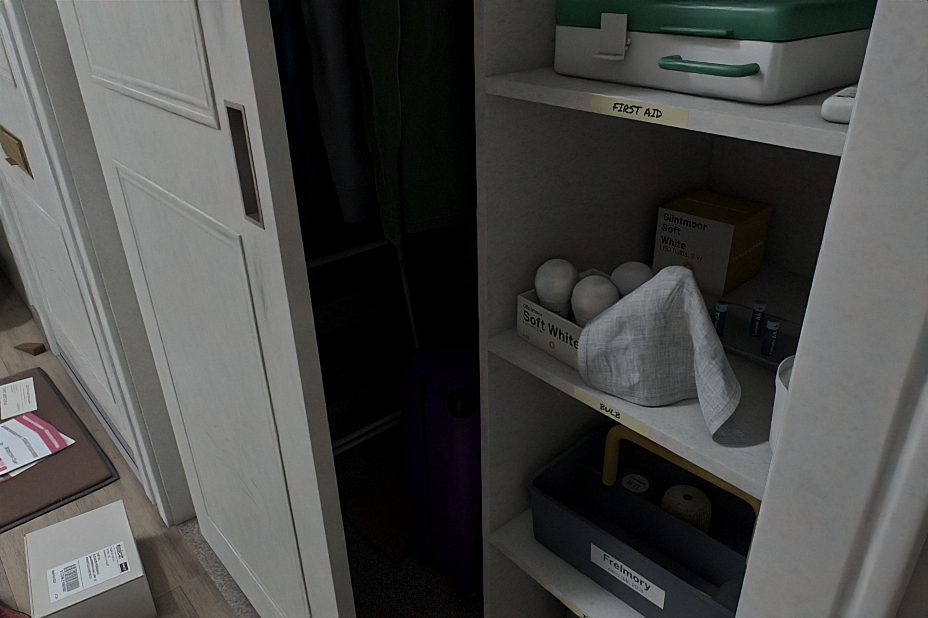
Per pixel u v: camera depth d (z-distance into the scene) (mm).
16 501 1735
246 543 1293
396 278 1738
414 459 1376
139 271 1246
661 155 1062
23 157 1616
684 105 614
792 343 904
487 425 1010
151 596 1433
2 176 2058
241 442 1092
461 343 1353
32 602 1321
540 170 895
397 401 2033
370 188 1119
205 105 752
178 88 804
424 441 1313
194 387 1211
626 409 788
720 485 923
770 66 589
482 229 873
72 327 1951
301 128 1120
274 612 1300
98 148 1185
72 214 1303
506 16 772
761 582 313
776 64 587
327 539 926
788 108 593
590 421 1195
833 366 254
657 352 766
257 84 655
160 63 823
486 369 966
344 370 1684
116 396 1616
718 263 1022
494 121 814
